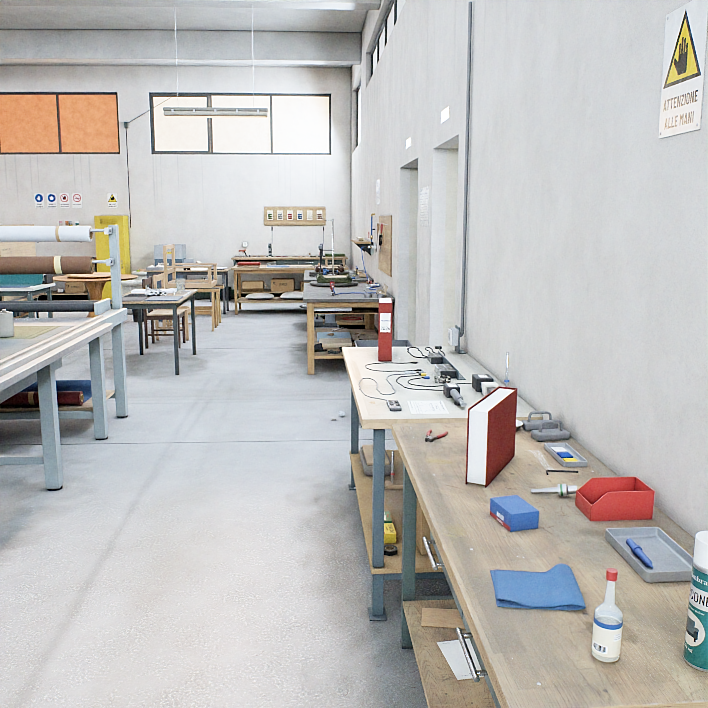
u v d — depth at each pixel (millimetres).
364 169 11367
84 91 14131
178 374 7612
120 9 10351
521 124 3041
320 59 11708
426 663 2311
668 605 1393
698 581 1172
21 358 3716
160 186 14541
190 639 2793
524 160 3006
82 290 14288
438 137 4964
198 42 11546
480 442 2010
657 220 1864
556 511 1853
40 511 4021
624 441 2075
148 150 14404
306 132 14636
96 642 2766
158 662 2643
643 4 1918
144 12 10513
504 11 3273
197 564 3410
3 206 14416
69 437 5406
